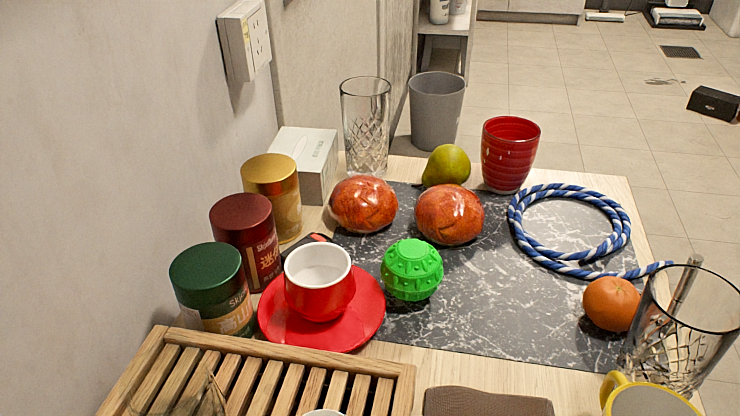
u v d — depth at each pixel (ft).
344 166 2.915
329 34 3.940
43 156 1.377
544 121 8.257
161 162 1.919
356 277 2.140
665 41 10.948
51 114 1.388
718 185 6.815
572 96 8.949
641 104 8.676
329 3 3.851
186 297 1.735
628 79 9.468
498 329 1.989
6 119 1.254
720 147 7.563
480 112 8.529
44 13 1.330
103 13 1.539
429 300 2.110
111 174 1.652
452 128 7.384
